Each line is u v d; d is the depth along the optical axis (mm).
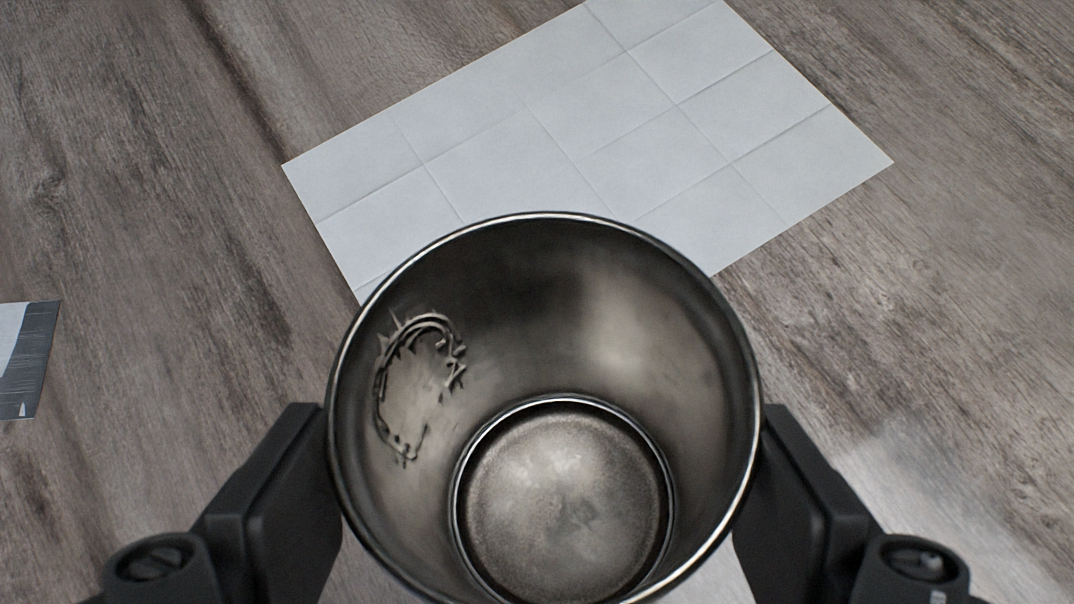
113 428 400
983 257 392
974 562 333
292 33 509
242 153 470
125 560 97
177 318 424
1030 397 360
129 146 481
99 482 388
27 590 369
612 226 149
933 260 394
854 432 361
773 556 120
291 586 116
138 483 386
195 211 454
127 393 408
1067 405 357
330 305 418
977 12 460
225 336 417
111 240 452
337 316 415
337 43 501
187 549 100
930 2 466
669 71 463
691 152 437
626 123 450
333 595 353
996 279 387
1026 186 407
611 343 190
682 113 449
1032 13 455
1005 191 407
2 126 499
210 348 414
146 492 384
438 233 431
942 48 451
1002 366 368
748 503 135
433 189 444
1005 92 434
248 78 495
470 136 457
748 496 124
